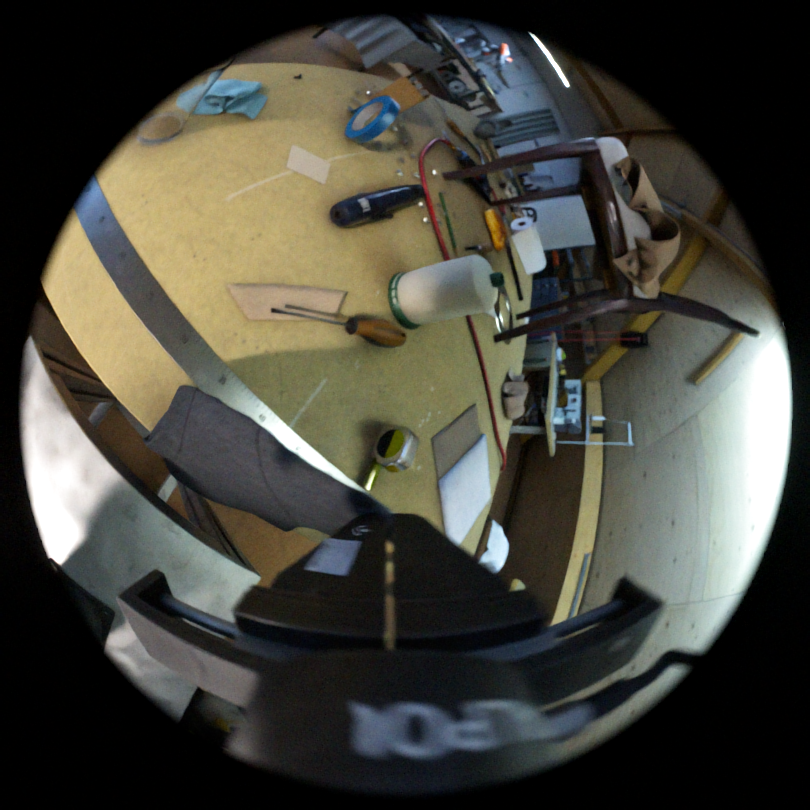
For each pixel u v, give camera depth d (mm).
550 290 3346
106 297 95
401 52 809
